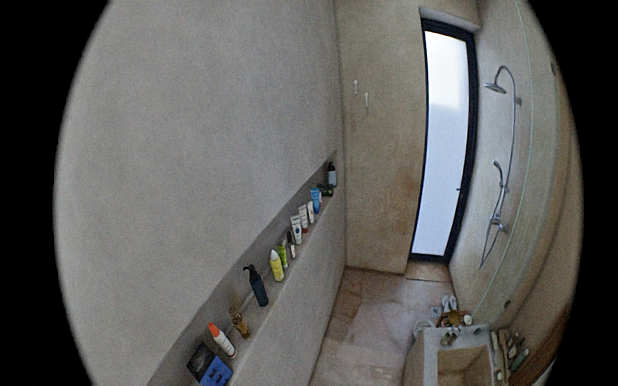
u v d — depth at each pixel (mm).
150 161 181
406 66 1051
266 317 566
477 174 1148
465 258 1308
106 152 88
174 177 236
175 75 192
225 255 377
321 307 1232
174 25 145
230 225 392
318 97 882
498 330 563
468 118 1124
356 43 1122
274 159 556
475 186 1194
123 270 126
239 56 338
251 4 314
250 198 460
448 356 724
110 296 88
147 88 143
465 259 1305
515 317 455
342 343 1329
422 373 671
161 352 172
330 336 1398
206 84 269
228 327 512
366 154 1488
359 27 1049
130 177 144
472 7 470
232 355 418
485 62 674
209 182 321
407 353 1116
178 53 181
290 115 625
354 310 1588
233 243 404
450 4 595
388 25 954
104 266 86
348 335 1383
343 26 1088
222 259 367
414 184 1410
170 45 157
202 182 303
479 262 1017
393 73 1120
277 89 522
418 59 982
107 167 95
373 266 1937
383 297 1647
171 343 202
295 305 786
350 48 1158
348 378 1084
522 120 393
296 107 663
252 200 468
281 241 875
